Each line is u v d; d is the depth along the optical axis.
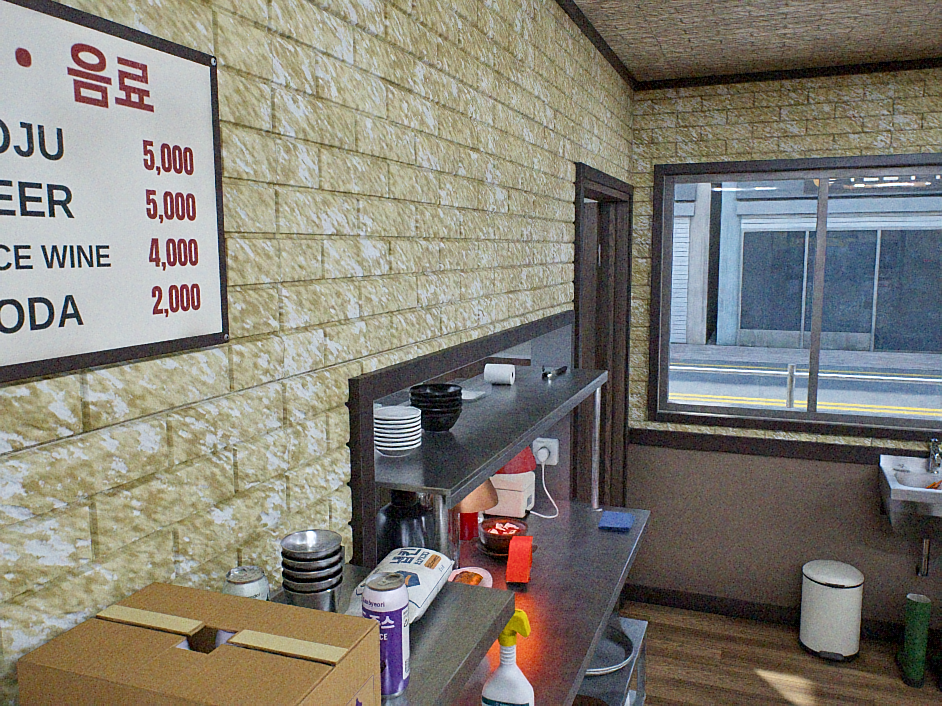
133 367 0.824
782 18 2.629
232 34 0.949
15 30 0.665
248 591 0.867
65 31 0.711
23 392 0.701
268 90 1.022
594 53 2.831
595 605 1.885
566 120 2.491
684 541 3.829
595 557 2.177
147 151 0.811
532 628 1.772
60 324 0.720
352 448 1.263
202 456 0.942
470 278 1.746
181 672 0.662
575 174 2.634
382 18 1.307
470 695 1.508
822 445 3.527
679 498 3.812
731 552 3.753
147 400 0.843
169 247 0.846
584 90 2.713
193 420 0.913
